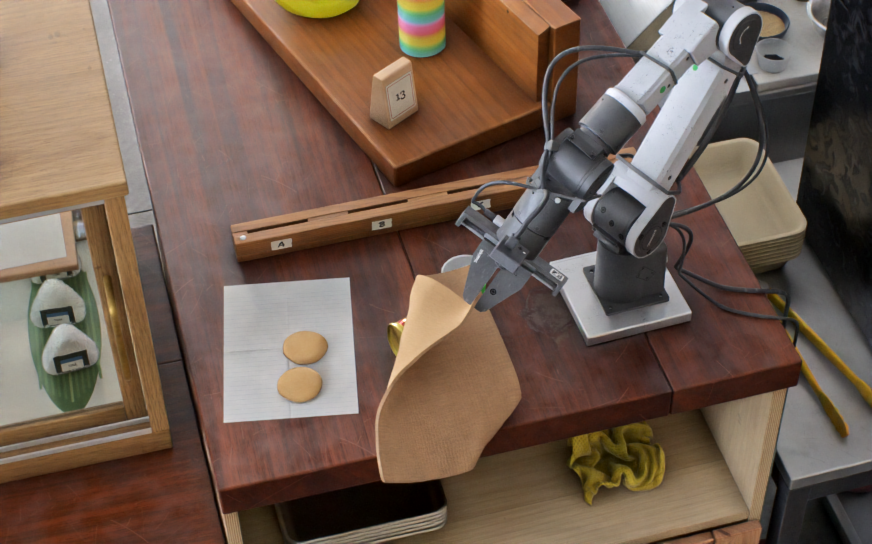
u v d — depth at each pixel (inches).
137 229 101.89
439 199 93.10
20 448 88.32
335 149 98.24
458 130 96.81
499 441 84.34
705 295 88.93
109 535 86.33
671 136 83.58
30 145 78.43
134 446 89.31
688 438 100.24
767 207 105.98
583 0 107.81
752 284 90.25
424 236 93.15
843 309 102.92
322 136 99.05
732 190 86.63
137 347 84.29
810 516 120.31
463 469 81.97
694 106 82.88
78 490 88.35
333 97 99.05
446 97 98.86
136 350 84.41
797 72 111.27
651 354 86.93
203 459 89.69
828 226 102.78
